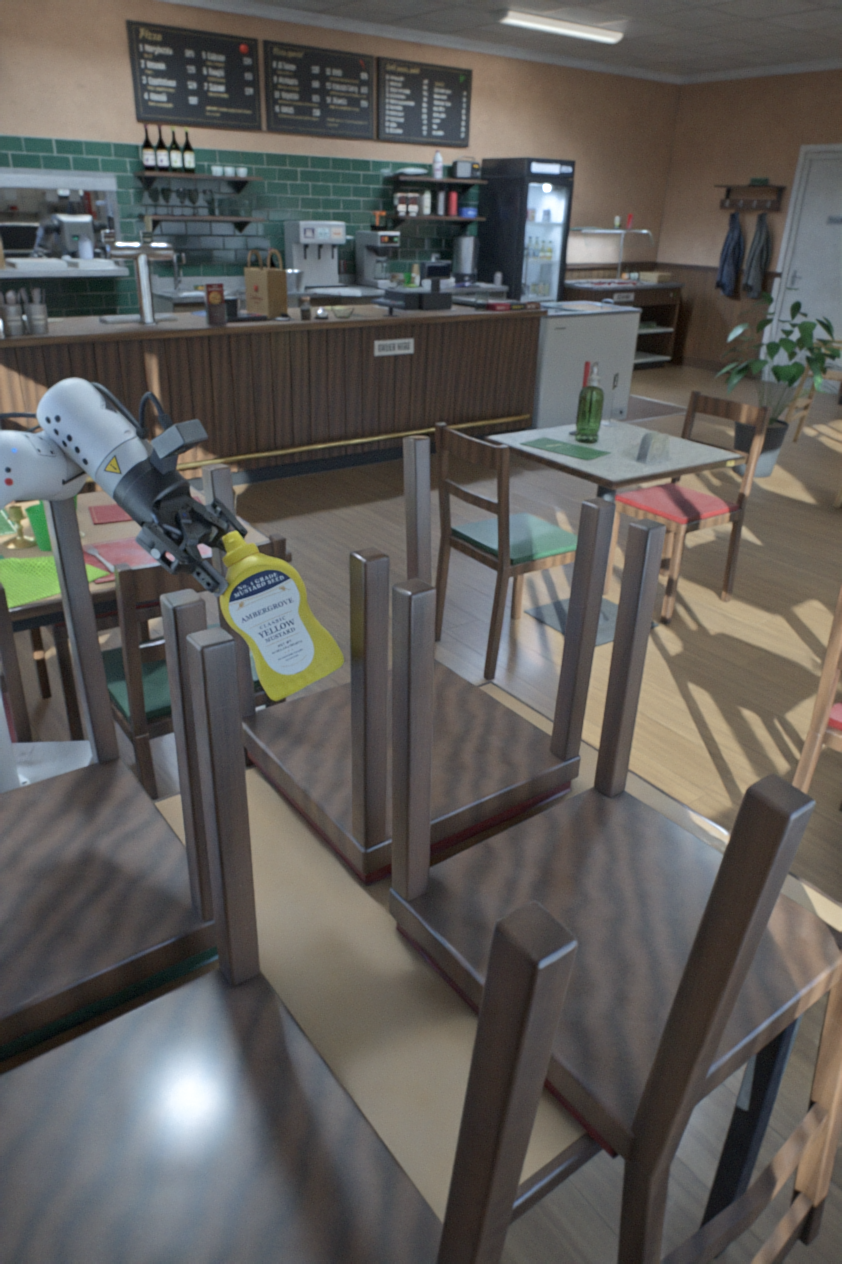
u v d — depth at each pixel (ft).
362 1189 2.352
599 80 27.545
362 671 3.215
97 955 3.049
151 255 14.912
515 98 25.986
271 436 16.899
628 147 29.264
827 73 25.720
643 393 26.996
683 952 3.142
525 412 20.649
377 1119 2.765
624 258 31.059
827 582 13.402
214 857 2.742
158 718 6.683
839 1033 3.261
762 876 1.910
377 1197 2.335
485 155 26.105
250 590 3.111
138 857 3.507
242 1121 2.516
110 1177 2.361
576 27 21.571
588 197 29.047
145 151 20.124
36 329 13.900
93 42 19.162
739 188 28.784
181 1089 2.600
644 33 22.639
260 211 22.719
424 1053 2.985
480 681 10.273
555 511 16.157
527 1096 1.663
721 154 29.005
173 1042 2.744
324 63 22.160
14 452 3.011
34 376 13.978
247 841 2.740
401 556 13.851
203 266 22.377
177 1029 2.787
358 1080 2.886
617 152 29.064
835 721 6.832
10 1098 2.558
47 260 20.307
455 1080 2.896
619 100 28.306
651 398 26.306
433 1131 2.734
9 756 4.959
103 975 3.001
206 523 3.241
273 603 3.122
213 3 20.207
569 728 4.127
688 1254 2.913
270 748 4.233
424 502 4.753
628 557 3.517
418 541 4.811
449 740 4.344
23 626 6.291
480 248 26.891
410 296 18.333
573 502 16.689
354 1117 2.537
